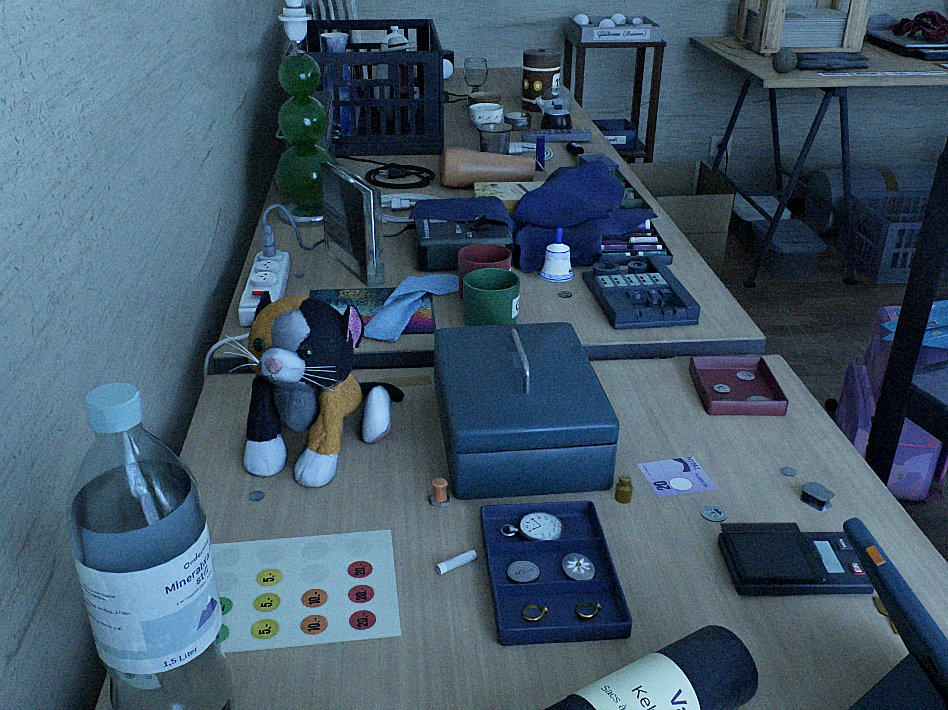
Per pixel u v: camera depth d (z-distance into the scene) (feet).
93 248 3.135
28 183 2.595
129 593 1.968
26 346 2.540
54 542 2.692
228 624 2.765
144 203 3.799
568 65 11.485
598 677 2.595
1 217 2.408
